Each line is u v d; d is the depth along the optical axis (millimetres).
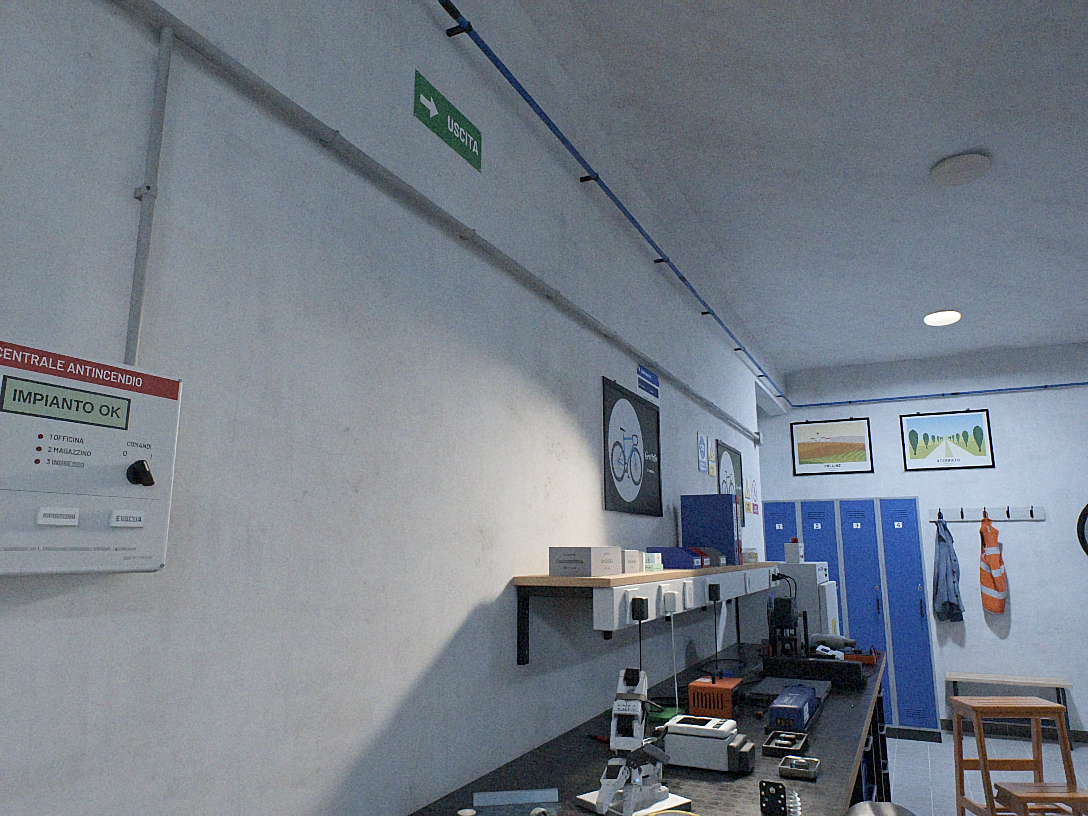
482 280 1913
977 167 3092
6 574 793
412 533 1553
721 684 2266
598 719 2228
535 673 1989
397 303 1575
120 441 918
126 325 1014
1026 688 5690
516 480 1986
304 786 1229
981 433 6111
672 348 3487
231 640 1124
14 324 885
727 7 2332
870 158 3124
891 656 5688
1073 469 5804
